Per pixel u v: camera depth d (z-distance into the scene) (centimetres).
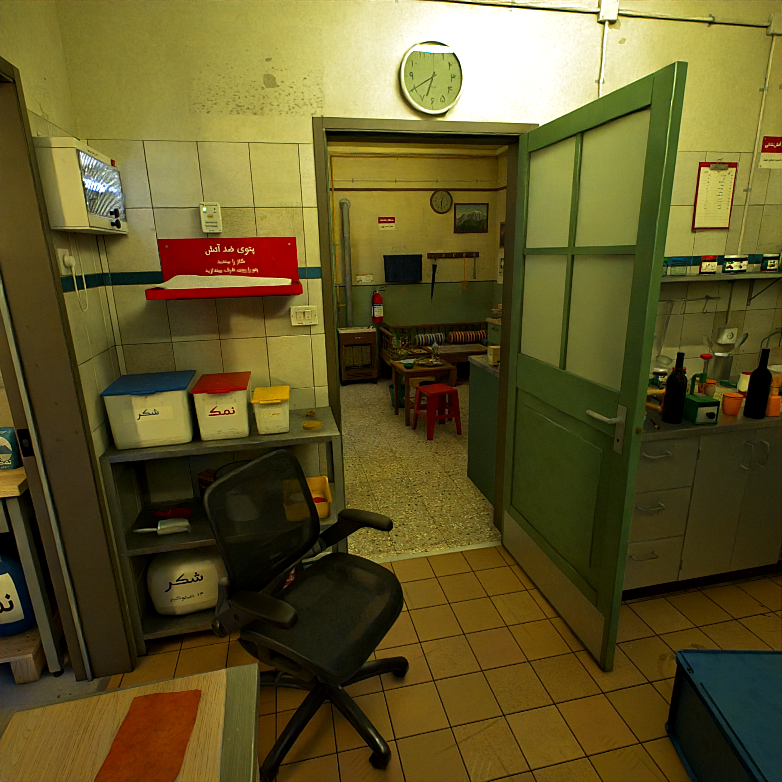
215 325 216.1
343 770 158.6
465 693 185.2
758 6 229.9
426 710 178.7
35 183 149.4
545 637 211.0
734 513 222.0
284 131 201.9
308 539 186.4
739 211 256.0
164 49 186.2
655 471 206.1
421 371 457.9
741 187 252.6
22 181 147.8
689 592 236.7
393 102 207.7
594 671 193.4
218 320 215.8
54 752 73.0
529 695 183.7
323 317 225.0
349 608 161.9
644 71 226.6
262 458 176.2
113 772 69.7
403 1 198.7
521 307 233.3
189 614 215.1
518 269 231.2
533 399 229.7
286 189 207.8
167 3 182.7
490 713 177.0
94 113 186.8
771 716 139.0
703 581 239.1
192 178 199.4
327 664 143.0
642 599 232.2
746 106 241.6
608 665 191.3
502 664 197.7
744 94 239.8
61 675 197.4
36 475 170.6
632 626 215.9
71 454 171.3
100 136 189.1
